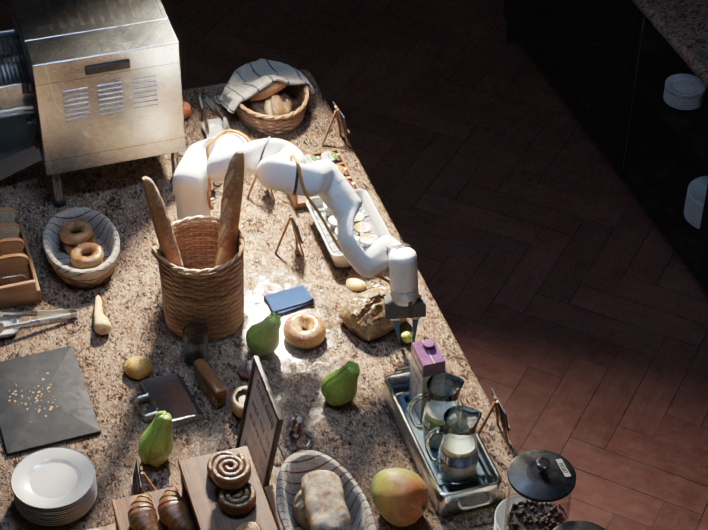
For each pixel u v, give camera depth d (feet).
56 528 12.817
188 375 14.159
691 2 19.044
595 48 20.914
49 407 13.799
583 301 19.574
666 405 18.226
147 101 15.471
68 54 15.015
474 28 24.314
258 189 16.214
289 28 24.277
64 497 12.770
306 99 16.944
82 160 15.663
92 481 12.870
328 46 23.902
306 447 13.473
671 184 20.717
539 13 22.443
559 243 20.420
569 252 20.285
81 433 13.568
